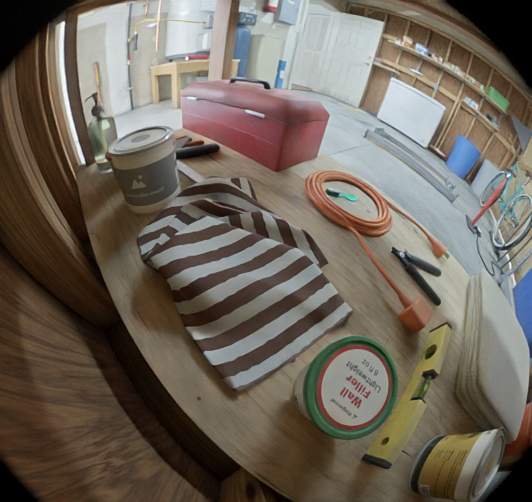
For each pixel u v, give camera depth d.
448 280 0.325
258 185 0.385
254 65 1.565
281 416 0.181
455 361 0.223
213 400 0.183
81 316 0.269
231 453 0.151
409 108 1.816
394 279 0.302
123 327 0.353
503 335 0.191
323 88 2.800
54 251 0.169
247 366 0.206
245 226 0.297
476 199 1.576
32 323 0.116
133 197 0.274
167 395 0.299
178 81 1.074
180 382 0.188
